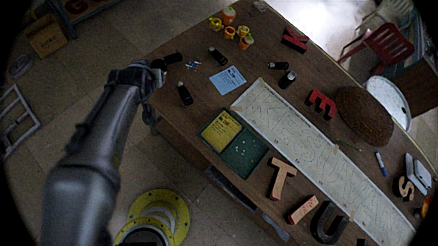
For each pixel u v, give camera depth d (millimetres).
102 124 185
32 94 1381
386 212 847
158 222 557
